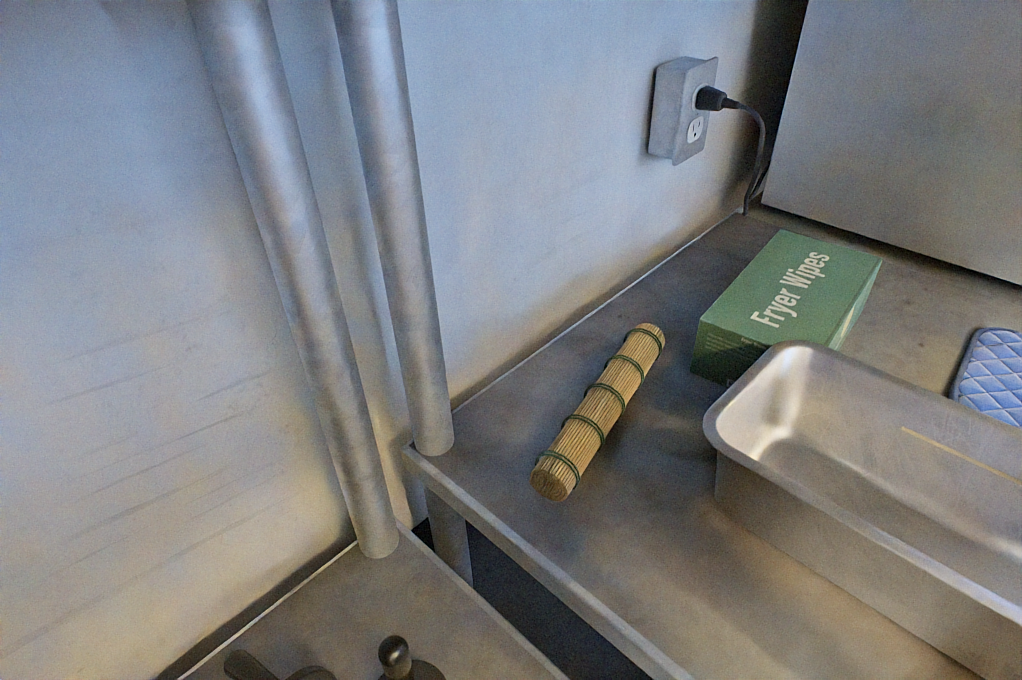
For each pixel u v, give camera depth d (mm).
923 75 749
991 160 743
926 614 449
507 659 549
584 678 746
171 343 462
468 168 604
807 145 879
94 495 469
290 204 392
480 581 845
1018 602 493
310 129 470
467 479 601
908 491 568
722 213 1080
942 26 716
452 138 574
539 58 611
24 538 445
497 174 636
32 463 428
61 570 476
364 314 586
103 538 489
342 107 482
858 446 587
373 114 414
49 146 361
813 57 822
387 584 607
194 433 508
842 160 856
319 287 433
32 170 360
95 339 423
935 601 436
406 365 554
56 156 365
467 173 605
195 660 617
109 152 383
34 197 366
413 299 508
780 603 498
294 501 623
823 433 606
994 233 775
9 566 446
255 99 350
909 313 780
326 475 640
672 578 517
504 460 617
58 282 393
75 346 416
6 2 324
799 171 903
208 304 470
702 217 1029
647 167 840
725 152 990
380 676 532
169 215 423
